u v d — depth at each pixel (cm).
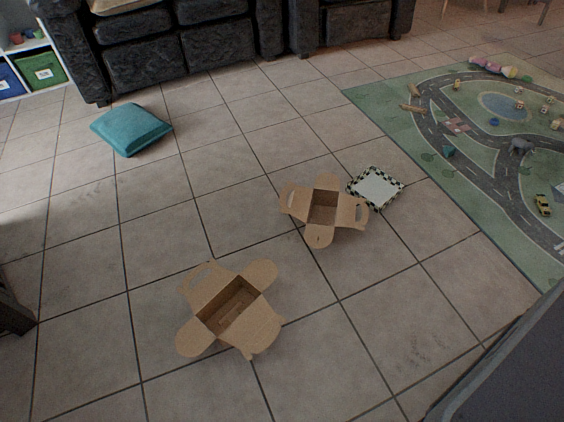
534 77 183.7
